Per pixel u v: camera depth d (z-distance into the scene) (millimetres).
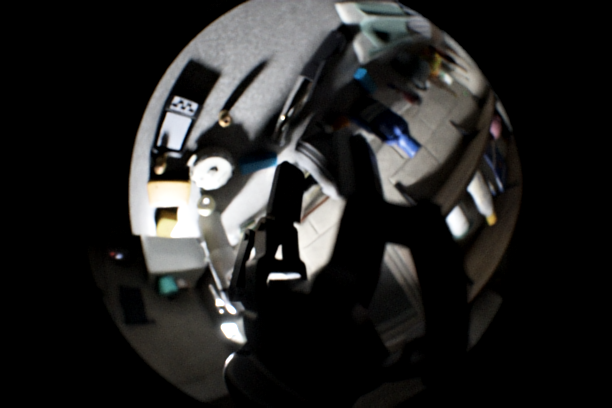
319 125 353
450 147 328
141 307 322
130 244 581
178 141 166
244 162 320
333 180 299
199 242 868
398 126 301
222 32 58
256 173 405
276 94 233
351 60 208
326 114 353
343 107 356
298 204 88
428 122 381
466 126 249
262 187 477
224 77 144
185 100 120
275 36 110
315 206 559
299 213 87
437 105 338
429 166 389
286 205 80
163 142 142
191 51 59
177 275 678
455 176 262
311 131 385
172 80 81
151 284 529
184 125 153
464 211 209
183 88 110
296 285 55
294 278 68
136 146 106
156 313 477
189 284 835
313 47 156
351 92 312
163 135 134
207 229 359
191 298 995
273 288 53
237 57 121
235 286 74
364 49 162
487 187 137
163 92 85
